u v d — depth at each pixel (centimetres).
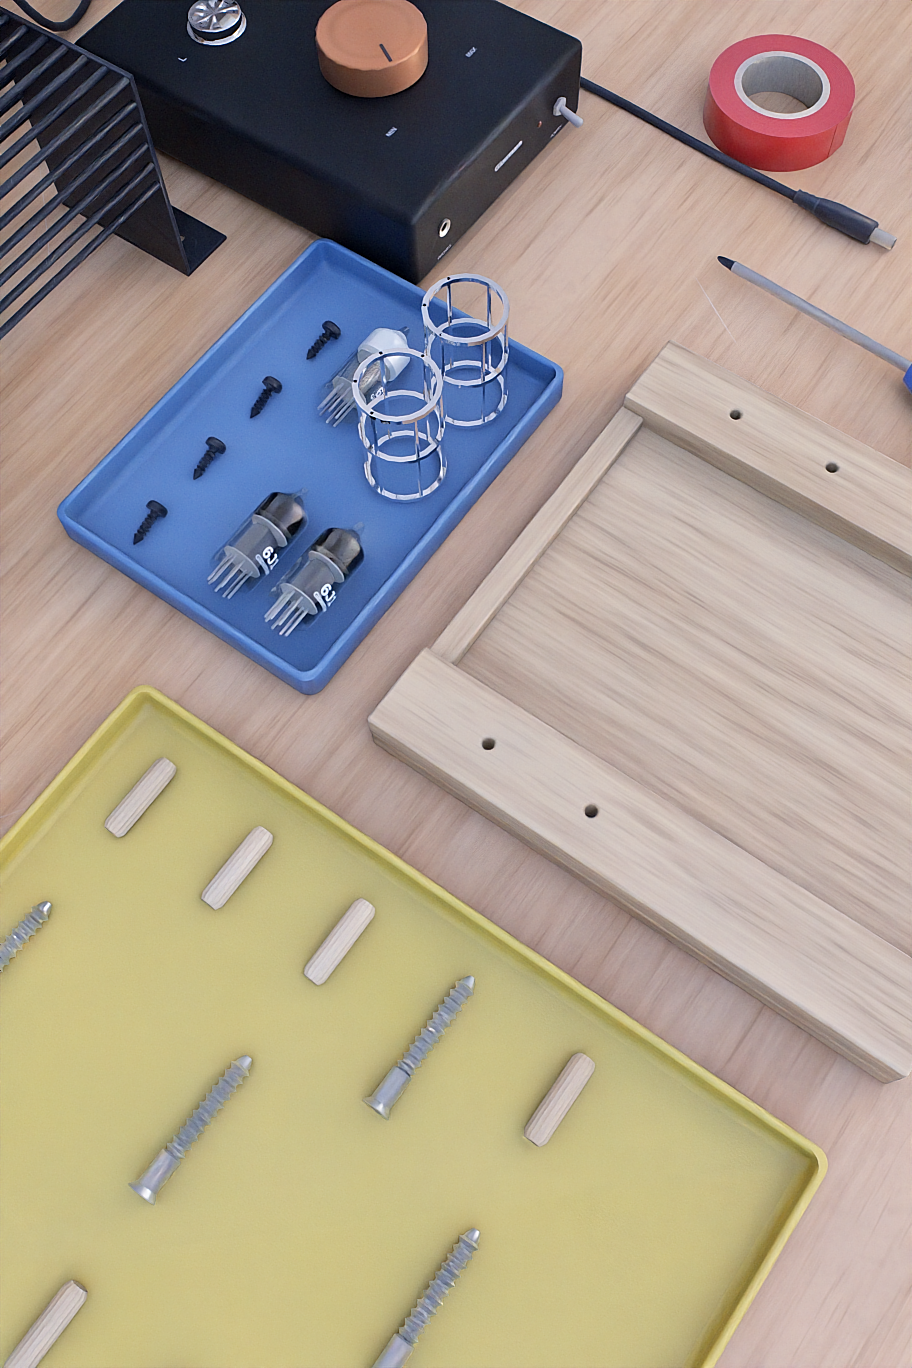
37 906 41.5
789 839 42.0
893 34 58.1
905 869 41.5
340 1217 38.2
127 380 50.9
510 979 41.0
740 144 54.2
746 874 40.3
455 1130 39.2
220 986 41.1
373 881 42.4
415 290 50.5
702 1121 39.2
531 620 45.3
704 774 42.9
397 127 50.3
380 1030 40.4
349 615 46.3
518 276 52.7
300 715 45.1
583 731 43.6
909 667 44.3
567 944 41.7
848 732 43.4
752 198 54.2
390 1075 39.1
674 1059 38.9
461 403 49.9
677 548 46.3
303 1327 37.1
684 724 43.6
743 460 46.4
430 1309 36.5
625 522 46.8
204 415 49.8
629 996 41.0
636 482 47.5
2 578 47.5
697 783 42.8
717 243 53.2
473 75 51.4
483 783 41.6
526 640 45.0
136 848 42.9
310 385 50.3
